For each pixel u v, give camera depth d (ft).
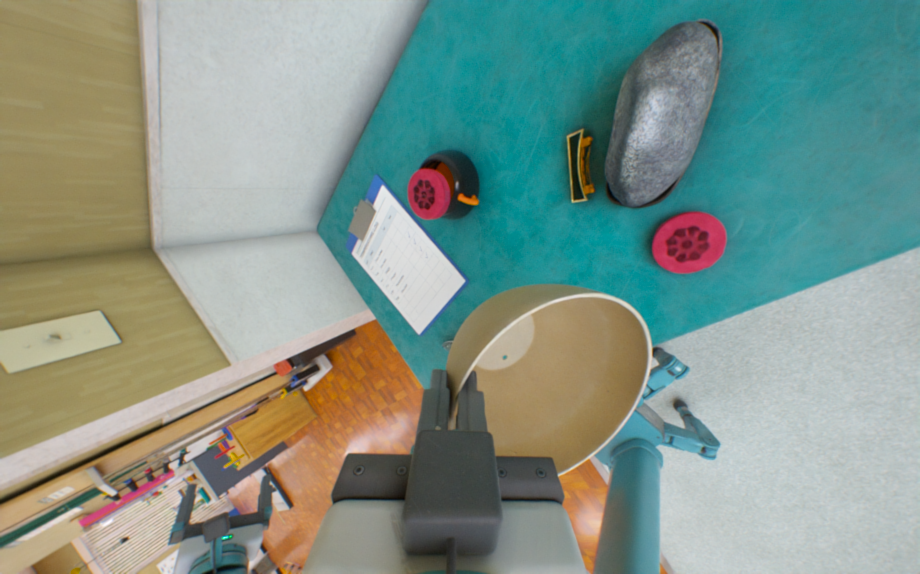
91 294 1.719
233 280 2.229
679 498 4.284
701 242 1.222
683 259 1.272
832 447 3.165
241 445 8.559
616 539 2.470
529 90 1.408
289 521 18.189
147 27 1.107
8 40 0.976
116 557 22.893
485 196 1.713
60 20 1.002
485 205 1.733
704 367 3.525
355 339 7.218
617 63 1.212
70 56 1.082
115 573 22.536
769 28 0.986
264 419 9.085
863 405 2.922
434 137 1.747
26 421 1.390
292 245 2.684
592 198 1.420
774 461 3.493
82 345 1.598
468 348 0.648
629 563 2.233
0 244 1.464
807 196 1.075
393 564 0.306
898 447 2.898
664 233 1.279
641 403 3.240
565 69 1.308
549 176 1.498
